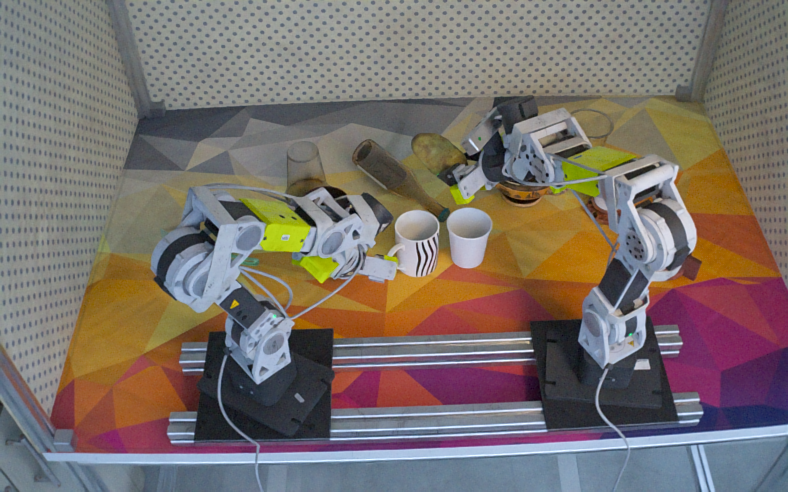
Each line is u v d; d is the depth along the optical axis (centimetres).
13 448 124.3
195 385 127.9
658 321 135.1
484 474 200.8
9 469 122.3
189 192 96.2
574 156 105.7
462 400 125.3
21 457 127.0
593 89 178.1
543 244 147.9
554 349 124.9
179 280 93.1
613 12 163.3
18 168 115.6
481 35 167.2
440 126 172.1
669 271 96.9
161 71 170.8
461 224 144.6
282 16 162.2
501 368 129.3
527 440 120.2
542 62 172.5
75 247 138.0
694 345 131.4
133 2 157.8
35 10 120.5
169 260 93.2
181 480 200.4
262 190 104.6
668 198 98.3
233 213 96.2
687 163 163.0
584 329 115.6
